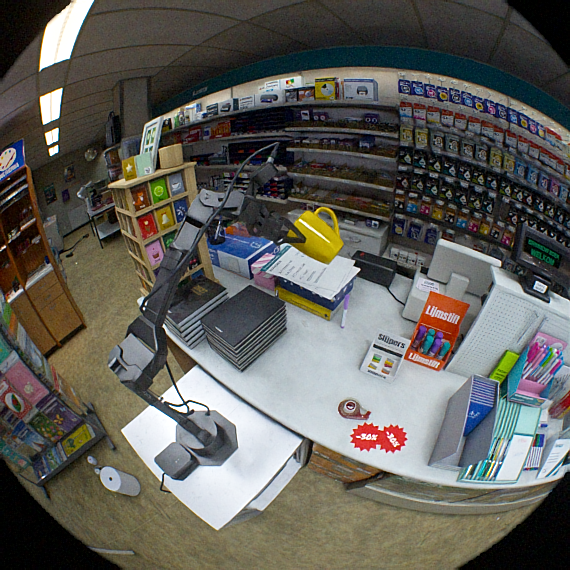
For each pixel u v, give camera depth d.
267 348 0.701
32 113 0.645
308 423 0.493
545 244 0.275
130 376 0.278
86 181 5.061
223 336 0.584
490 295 0.399
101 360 1.651
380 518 0.651
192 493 0.376
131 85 1.511
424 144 1.427
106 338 1.902
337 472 0.803
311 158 2.302
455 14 0.339
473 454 0.267
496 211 1.414
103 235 3.817
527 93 0.484
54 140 2.023
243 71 1.696
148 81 1.651
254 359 0.655
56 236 3.665
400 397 0.525
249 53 1.686
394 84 1.415
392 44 1.185
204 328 0.641
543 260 0.285
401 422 0.459
